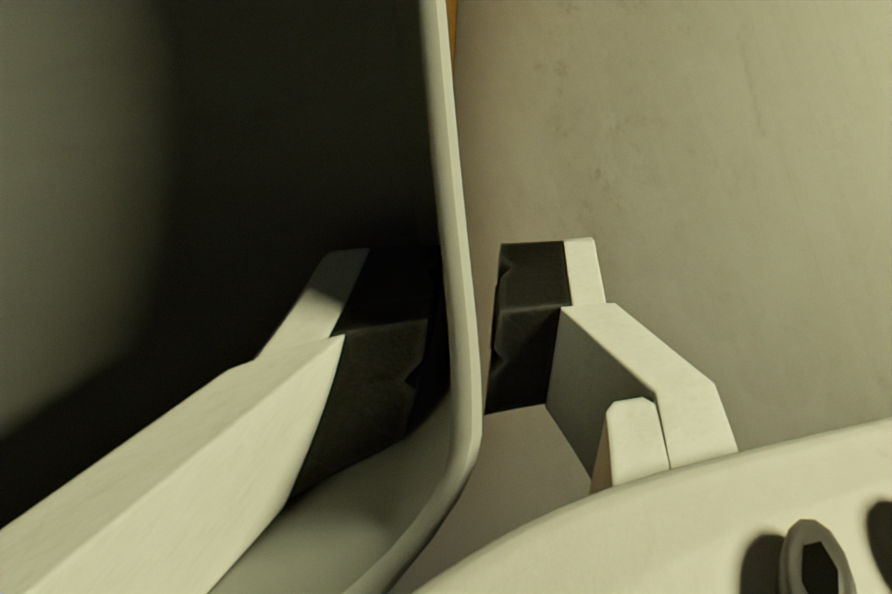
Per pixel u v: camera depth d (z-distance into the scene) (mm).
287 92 85
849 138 233
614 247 264
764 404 247
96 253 80
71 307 80
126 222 80
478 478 288
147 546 60
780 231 242
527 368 79
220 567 69
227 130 83
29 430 80
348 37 89
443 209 66
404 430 75
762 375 247
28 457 80
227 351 83
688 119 251
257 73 84
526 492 281
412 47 92
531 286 81
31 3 78
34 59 78
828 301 238
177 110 81
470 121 283
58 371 80
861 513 52
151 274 81
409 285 76
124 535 58
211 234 82
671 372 70
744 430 250
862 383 235
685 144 252
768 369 246
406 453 74
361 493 71
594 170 265
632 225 261
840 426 238
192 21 82
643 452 60
